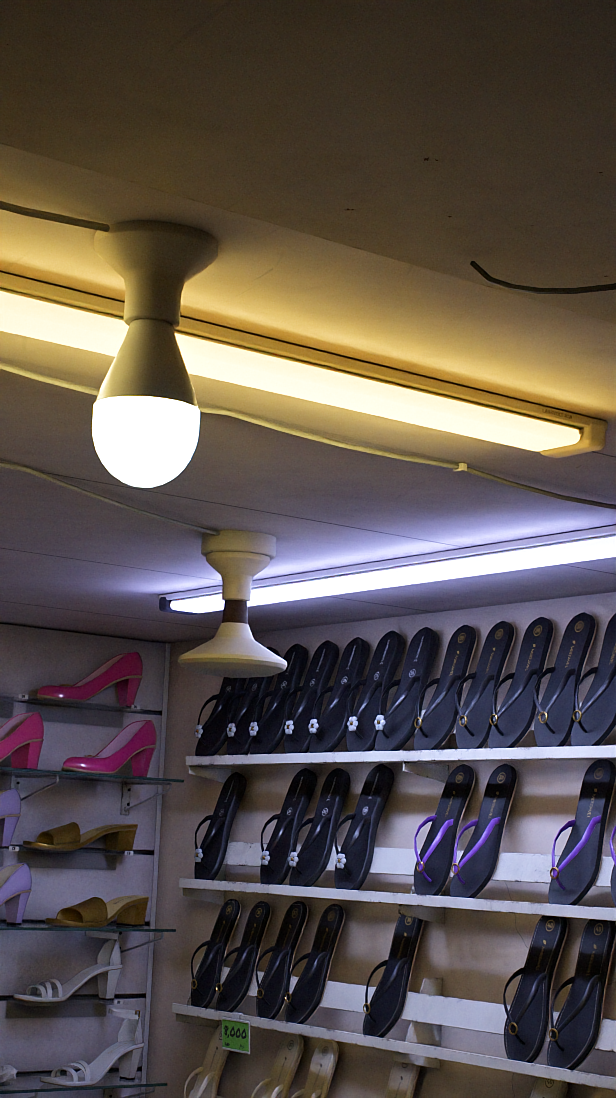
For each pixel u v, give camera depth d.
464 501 2.416
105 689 4.139
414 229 1.360
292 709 3.751
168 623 3.884
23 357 1.793
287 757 3.642
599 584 3.079
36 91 1.141
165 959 4.100
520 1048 3.061
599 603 3.180
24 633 4.030
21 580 3.336
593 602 3.192
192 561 3.026
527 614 3.319
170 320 1.409
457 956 3.349
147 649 4.216
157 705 4.217
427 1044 3.335
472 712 3.290
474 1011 3.202
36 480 2.403
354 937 3.588
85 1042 4.019
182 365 1.404
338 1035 3.405
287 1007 3.577
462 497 2.389
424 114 1.149
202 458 2.221
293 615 3.661
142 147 1.224
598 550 2.563
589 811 3.072
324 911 3.629
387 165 1.236
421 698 3.429
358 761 3.463
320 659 3.731
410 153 1.213
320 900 3.688
